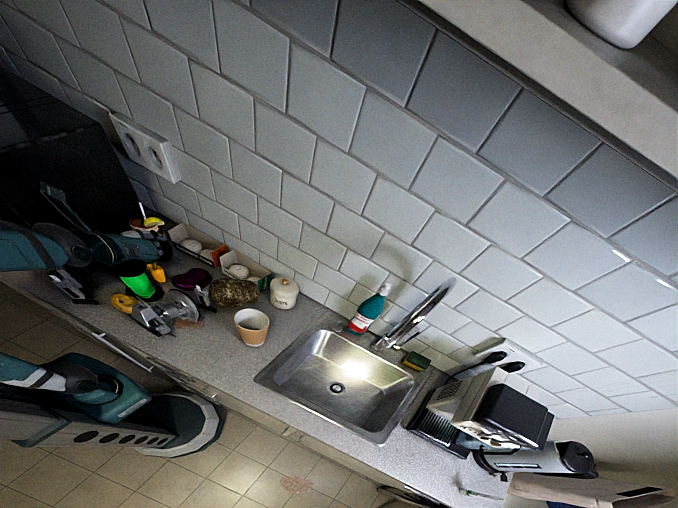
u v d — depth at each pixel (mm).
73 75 474
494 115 295
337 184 439
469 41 168
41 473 1176
